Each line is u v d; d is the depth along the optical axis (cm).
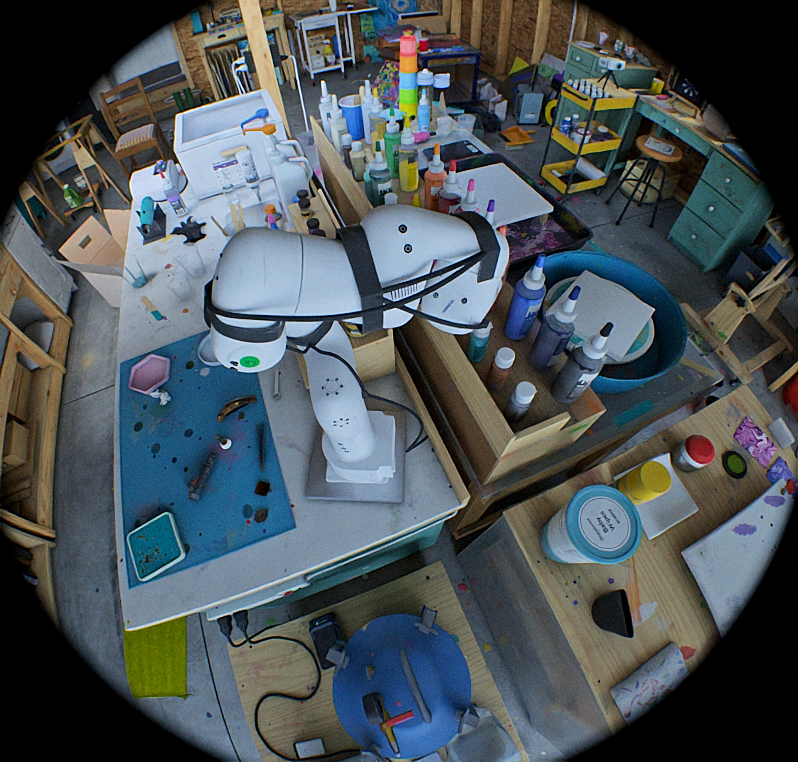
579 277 92.2
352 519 71.4
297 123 361.1
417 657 65.8
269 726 79.9
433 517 71.0
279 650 90.0
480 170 123.4
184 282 110.5
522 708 115.1
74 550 150.3
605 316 85.1
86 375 203.7
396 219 32.7
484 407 58.2
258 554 68.6
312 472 75.4
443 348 67.7
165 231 125.6
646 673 48.8
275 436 81.6
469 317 39.7
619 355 79.1
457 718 59.3
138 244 123.6
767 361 183.1
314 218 92.1
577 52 245.4
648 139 212.1
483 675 84.8
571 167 271.3
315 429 82.0
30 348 180.4
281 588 76.9
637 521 47.5
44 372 192.3
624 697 47.2
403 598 95.8
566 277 102.2
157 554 67.8
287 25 394.0
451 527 140.4
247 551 69.0
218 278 31.1
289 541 69.7
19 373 179.7
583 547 46.4
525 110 322.2
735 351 187.9
